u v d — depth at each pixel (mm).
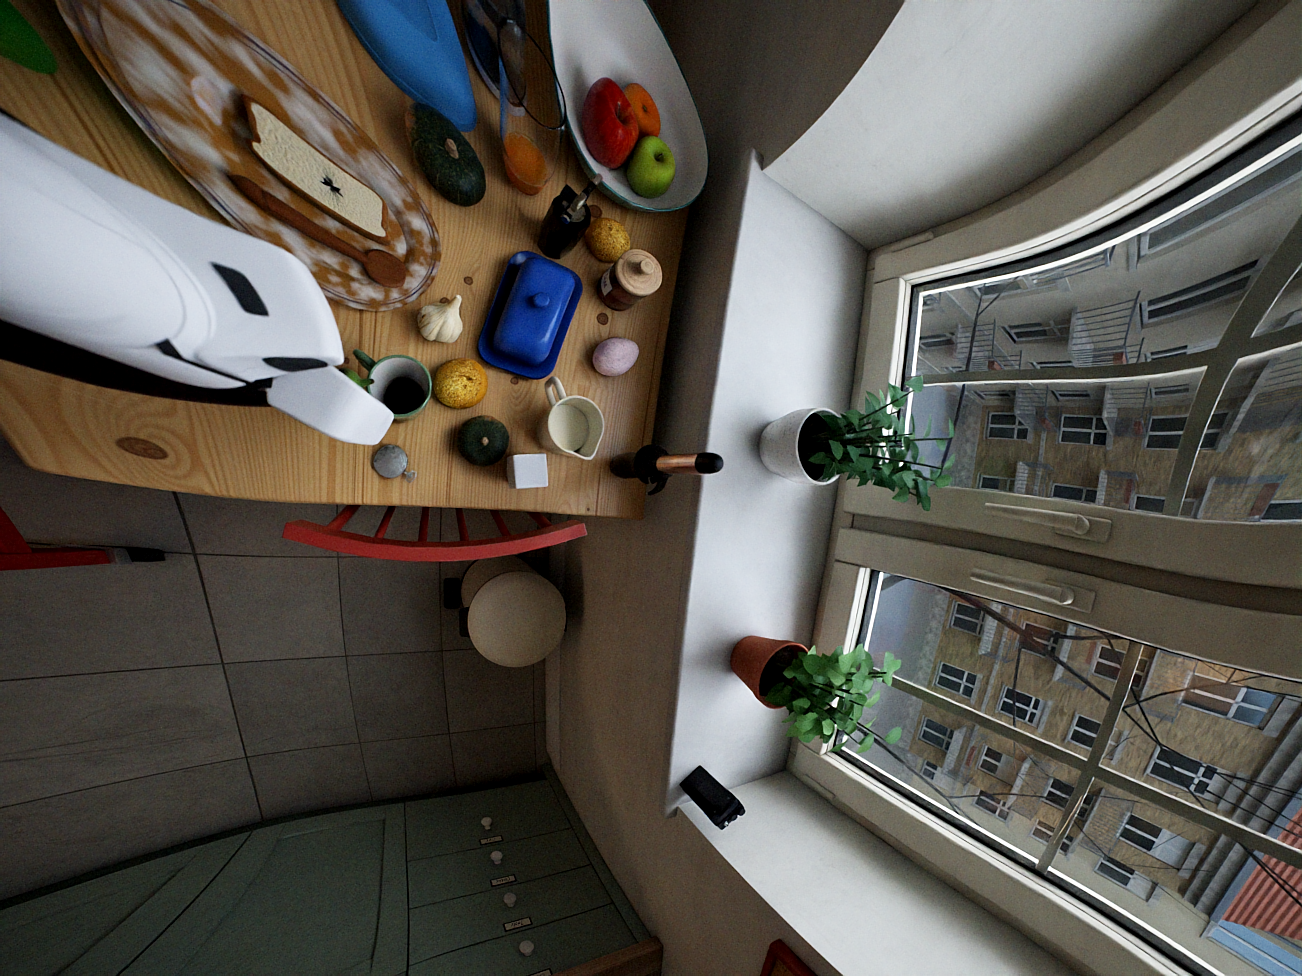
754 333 606
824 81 421
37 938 748
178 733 866
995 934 519
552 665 1380
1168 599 380
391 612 1117
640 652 869
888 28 359
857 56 386
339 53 383
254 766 958
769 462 652
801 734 654
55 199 180
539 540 567
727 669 756
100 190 196
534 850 1126
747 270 565
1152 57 377
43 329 193
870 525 743
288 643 950
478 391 521
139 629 797
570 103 464
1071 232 432
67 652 770
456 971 718
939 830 625
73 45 334
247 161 363
